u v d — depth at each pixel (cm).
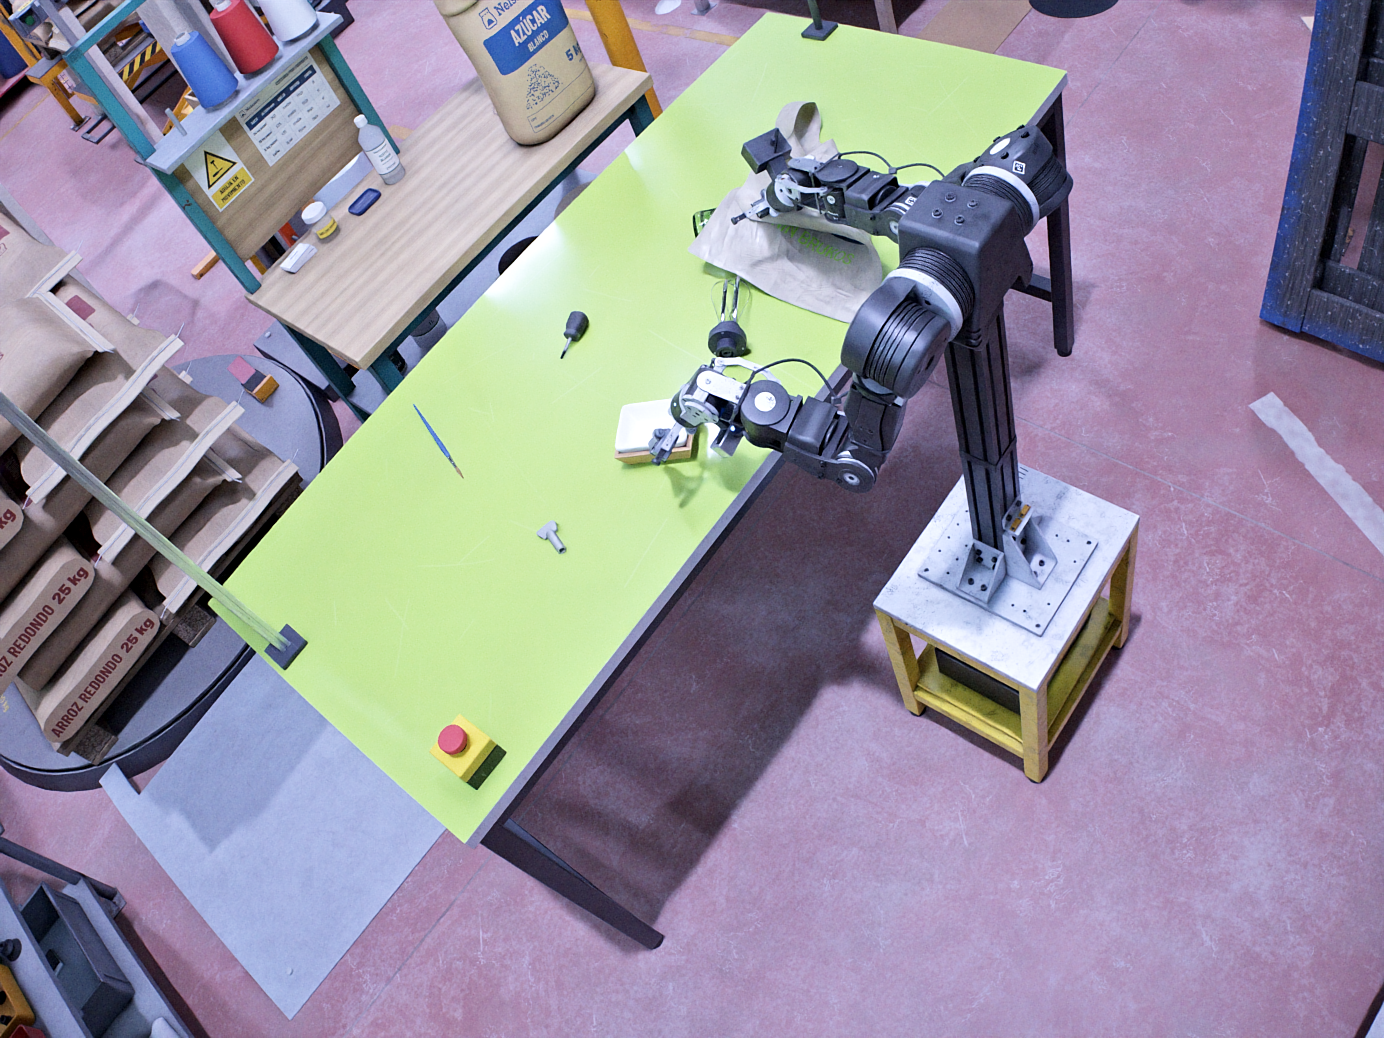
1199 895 181.3
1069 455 240.5
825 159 187.4
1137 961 178.6
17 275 246.9
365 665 161.9
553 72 207.3
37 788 276.5
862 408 125.5
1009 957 186.2
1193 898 181.4
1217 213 266.6
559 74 208.6
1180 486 227.7
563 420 177.7
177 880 240.7
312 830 240.4
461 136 228.1
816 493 255.1
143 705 271.0
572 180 267.2
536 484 171.7
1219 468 227.1
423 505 176.5
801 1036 189.1
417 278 203.4
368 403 242.9
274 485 274.9
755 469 160.8
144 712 269.5
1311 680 195.7
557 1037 201.3
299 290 214.2
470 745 142.4
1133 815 193.4
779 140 164.8
